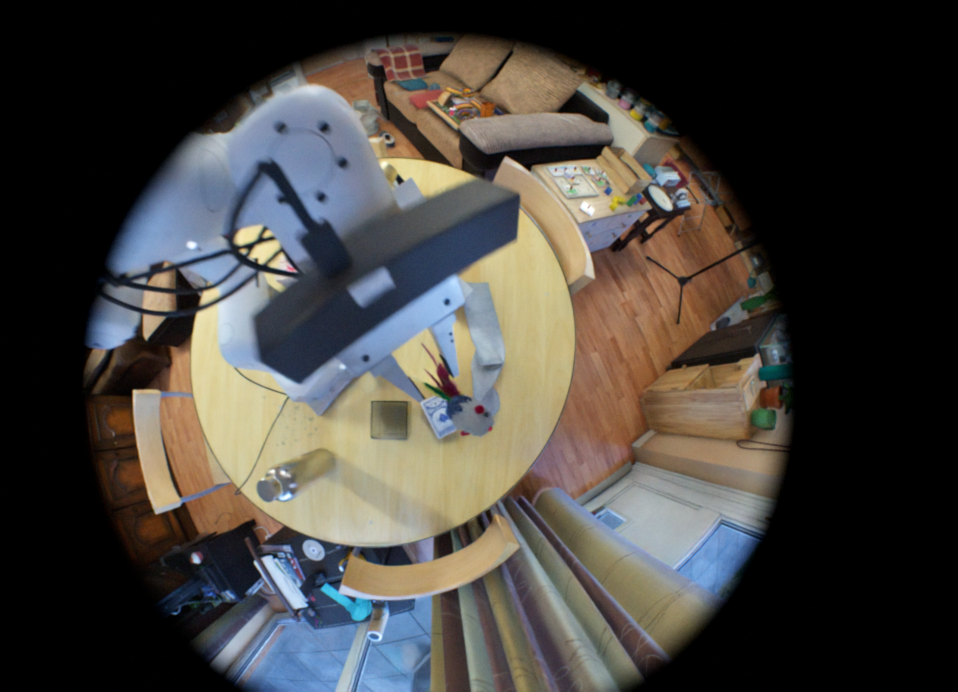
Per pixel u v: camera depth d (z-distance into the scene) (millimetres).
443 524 536
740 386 580
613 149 760
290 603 880
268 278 568
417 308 176
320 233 62
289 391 455
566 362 554
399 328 179
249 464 542
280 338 71
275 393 552
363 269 74
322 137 66
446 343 228
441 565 587
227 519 1260
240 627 866
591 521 818
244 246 118
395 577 565
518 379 552
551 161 919
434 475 542
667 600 327
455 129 901
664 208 829
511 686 300
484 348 539
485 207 76
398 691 1175
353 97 1461
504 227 88
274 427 548
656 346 1315
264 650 906
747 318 1293
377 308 87
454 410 247
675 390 975
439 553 925
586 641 353
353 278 73
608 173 846
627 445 1283
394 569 594
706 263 1358
